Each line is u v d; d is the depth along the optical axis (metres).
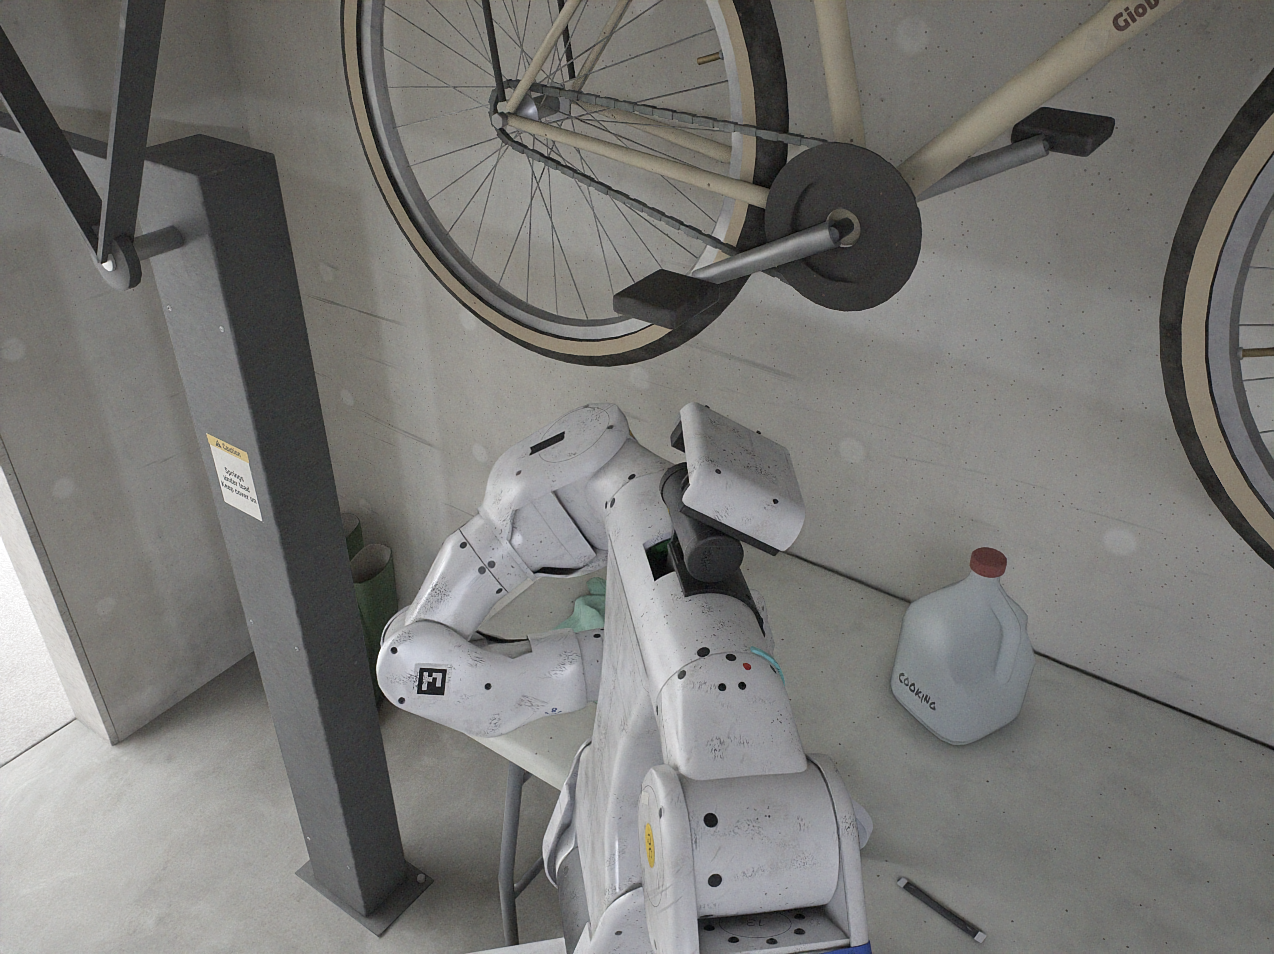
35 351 1.916
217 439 1.460
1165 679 1.491
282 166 2.120
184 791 2.255
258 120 2.097
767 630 1.219
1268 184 0.847
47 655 2.600
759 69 1.048
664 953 0.695
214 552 2.416
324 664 1.659
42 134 1.189
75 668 2.246
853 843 0.708
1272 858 1.276
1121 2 0.847
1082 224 1.273
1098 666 1.546
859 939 0.694
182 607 2.391
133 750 2.348
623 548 0.925
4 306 1.844
